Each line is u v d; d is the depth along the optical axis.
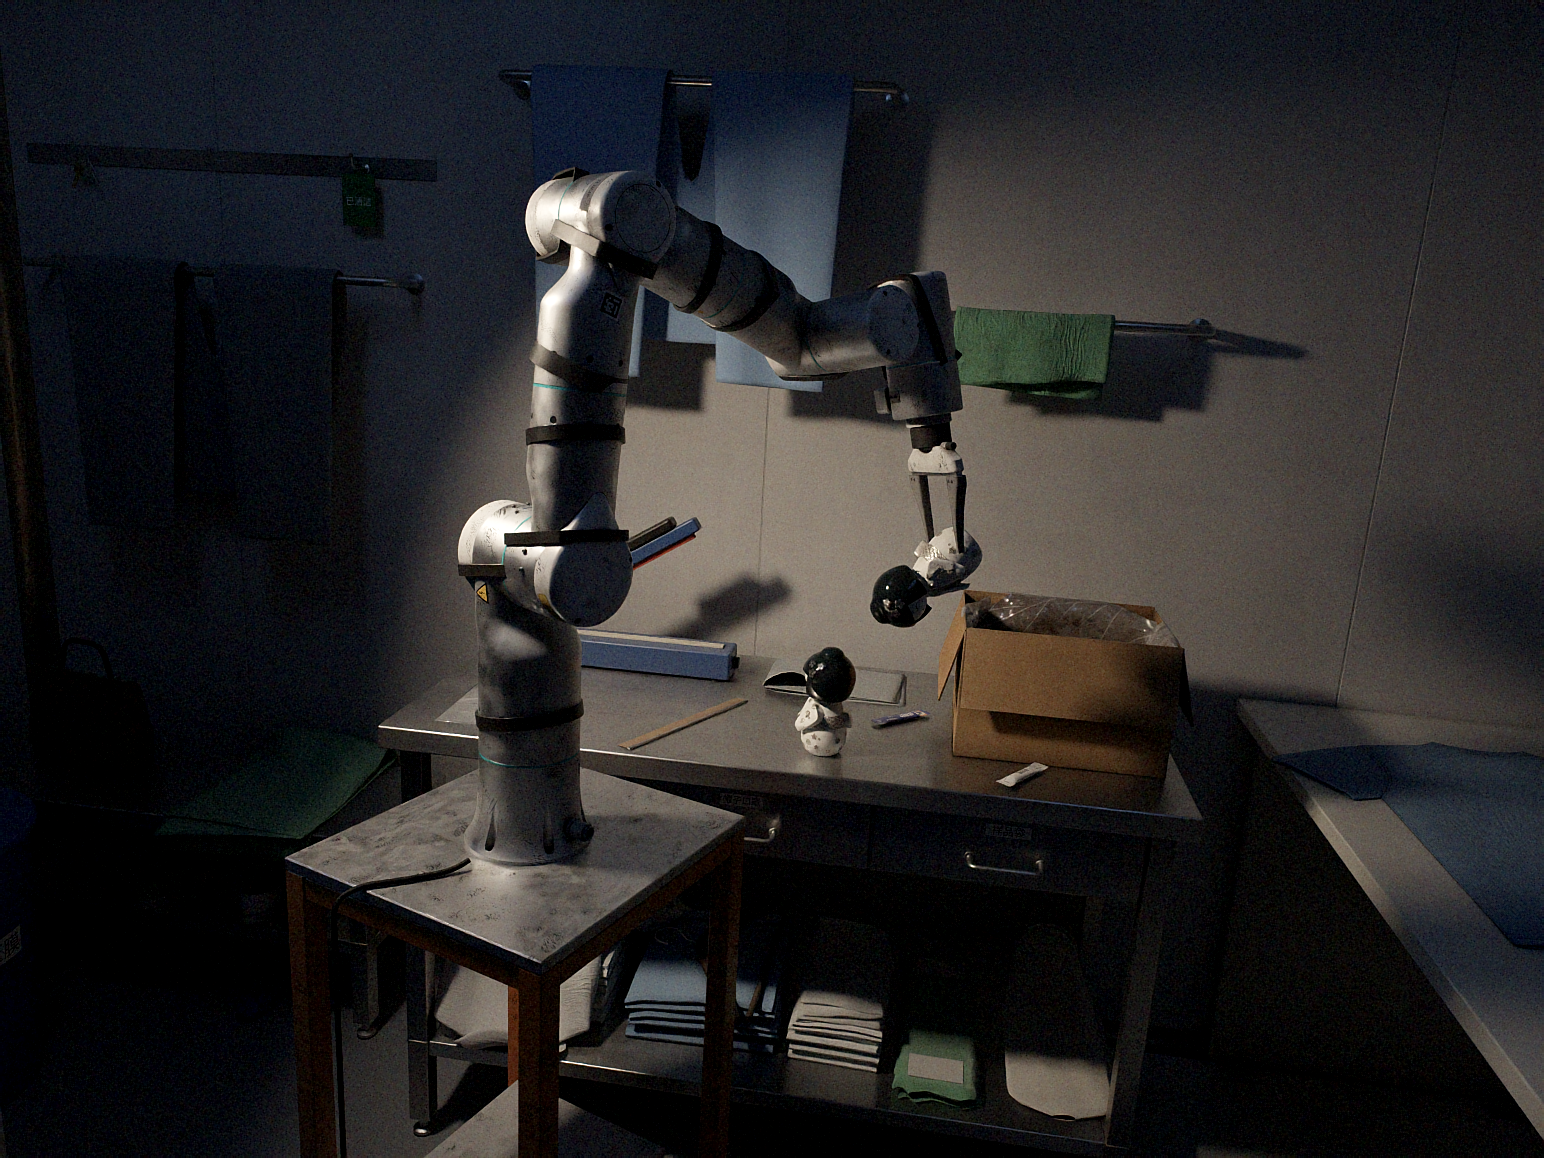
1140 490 2.159
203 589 2.507
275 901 2.301
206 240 2.320
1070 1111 1.882
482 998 2.014
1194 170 2.018
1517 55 1.904
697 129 2.127
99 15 2.245
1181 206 2.035
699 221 1.350
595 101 1.995
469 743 1.800
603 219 1.176
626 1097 2.159
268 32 2.204
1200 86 1.986
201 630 2.531
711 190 2.052
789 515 2.272
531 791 1.348
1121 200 2.047
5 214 2.365
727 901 1.519
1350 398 2.067
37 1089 2.089
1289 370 2.071
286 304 2.187
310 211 2.274
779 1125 2.109
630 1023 2.006
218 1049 2.225
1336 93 1.957
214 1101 2.085
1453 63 1.921
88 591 2.551
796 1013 1.989
